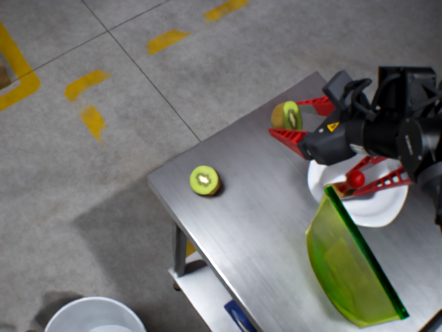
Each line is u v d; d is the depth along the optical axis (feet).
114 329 5.532
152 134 6.707
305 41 7.434
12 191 6.350
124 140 6.671
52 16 7.741
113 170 6.470
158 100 6.956
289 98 3.414
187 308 5.648
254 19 7.644
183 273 5.091
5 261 5.920
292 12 7.716
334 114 2.093
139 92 7.023
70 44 7.458
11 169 6.496
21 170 6.488
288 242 2.942
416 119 1.527
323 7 7.772
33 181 6.412
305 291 2.803
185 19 7.652
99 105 6.934
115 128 6.759
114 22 7.646
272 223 3.000
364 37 7.480
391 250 2.901
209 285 5.116
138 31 7.550
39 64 7.293
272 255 2.908
